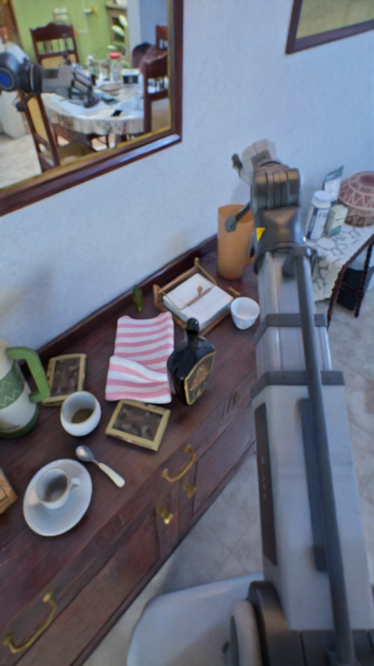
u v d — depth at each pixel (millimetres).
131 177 902
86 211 850
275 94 1186
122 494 729
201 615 487
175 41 787
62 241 839
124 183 894
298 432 383
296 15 1047
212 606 494
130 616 1302
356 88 1618
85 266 928
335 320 2326
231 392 899
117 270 1023
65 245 851
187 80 889
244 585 511
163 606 493
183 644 467
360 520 359
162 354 936
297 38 1114
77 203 821
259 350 472
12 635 651
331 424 386
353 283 2254
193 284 1109
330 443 380
